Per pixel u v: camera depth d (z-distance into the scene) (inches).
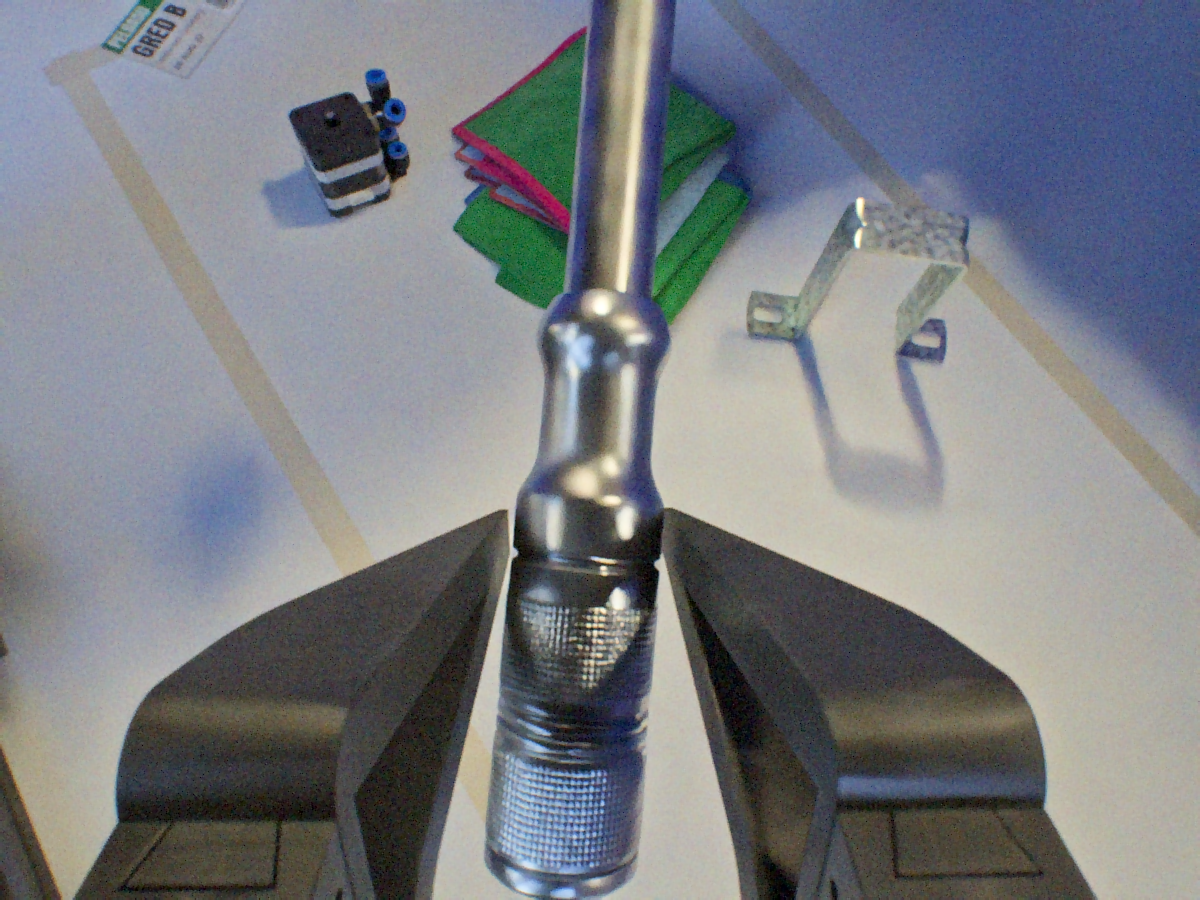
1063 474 18.02
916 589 17.03
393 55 21.63
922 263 19.84
